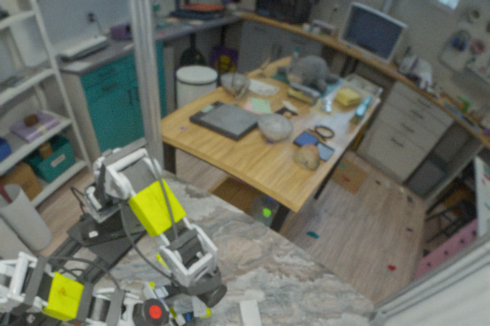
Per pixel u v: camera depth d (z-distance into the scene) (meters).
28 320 0.665
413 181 1.808
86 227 0.749
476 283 0.348
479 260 0.335
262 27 1.487
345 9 1.172
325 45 1.365
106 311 0.506
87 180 1.922
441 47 0.896
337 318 0.701
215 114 0.798
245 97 0.892
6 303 0.376
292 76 0.886
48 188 1.763
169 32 1.310
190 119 0.812
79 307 0.457
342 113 0.878
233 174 0.769
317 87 0.948
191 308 0.721
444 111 1.098
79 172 1.958
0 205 1.381
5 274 0.386
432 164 1.536
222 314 0.714
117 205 0.686
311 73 0.850
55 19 1.046
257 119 0.789
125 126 1.731
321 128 0.828
